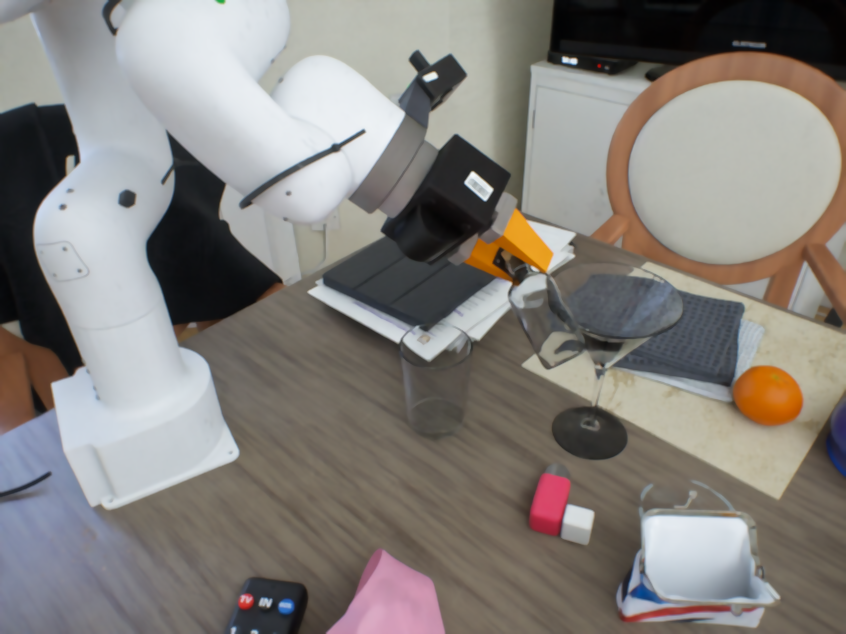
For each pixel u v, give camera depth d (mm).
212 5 396
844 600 527
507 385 741
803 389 721
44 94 1671
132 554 576
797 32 1399
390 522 597
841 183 1132
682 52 1515
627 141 1230
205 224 1091
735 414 693
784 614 519
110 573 561
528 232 511
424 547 575
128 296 545
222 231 1103
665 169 1205
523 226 508
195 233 1087
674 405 706
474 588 543
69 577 559
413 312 792
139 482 618
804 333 800
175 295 1109
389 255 901
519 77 1970
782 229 1172
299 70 457
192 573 560
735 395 681
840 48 1381
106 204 519
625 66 1681
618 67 1654
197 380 645
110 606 537
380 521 598
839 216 1149
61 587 552
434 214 482
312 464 654
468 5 1676
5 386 924
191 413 619
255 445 676
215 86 394
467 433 683
